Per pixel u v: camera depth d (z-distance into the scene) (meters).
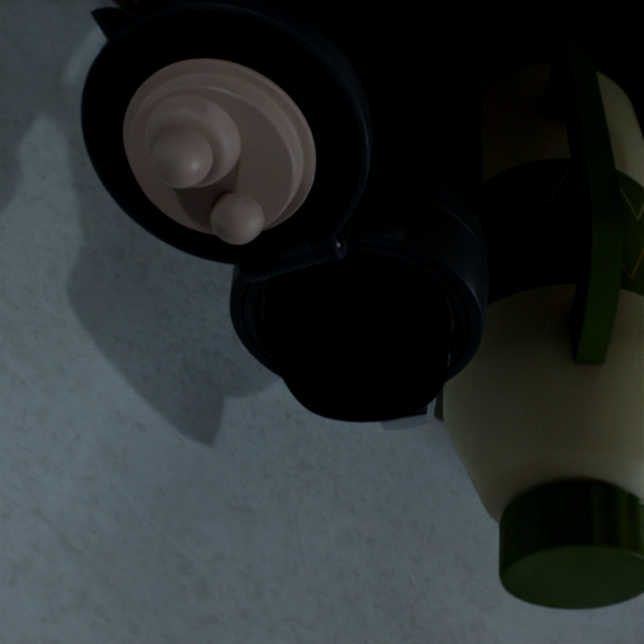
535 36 0.427
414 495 0.431
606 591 0.285
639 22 0.411
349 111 0.178
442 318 0.220
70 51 0.373
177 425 0.333
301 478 0.374
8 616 0.248
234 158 0.177
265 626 0.324
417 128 0.241
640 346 0.290
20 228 0.314
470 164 0.251
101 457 0.300
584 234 0.274
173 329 0.353
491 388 0.302
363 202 0.213
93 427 0.303
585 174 0.273
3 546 0.257
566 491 0.276
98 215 0.347
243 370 0.375
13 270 0.304
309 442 0.388
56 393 0.297
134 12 0.420
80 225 0.337
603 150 0.277
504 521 0.292
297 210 0.211
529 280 0.316
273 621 0.328
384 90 0.250
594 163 0.273
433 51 0.272
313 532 0.366
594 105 0.296
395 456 0.433
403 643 0.379
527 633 0.458
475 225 0.231
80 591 0.271
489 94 0.416
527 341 0.298
